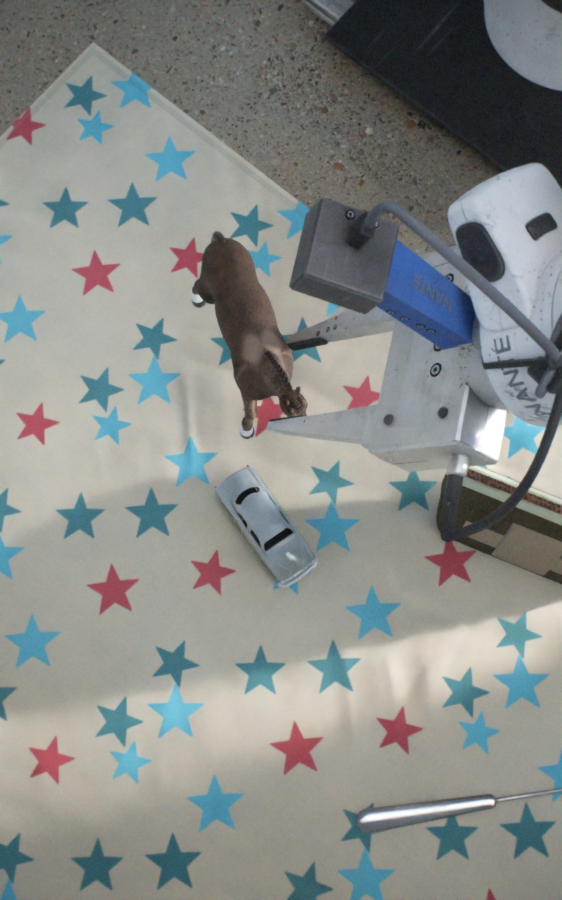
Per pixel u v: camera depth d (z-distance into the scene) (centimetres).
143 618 107.0
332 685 105.6
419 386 75.5
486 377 71.5
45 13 120.8
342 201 115.9
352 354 112.3
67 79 119.0
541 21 109.9
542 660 105.9
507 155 113.9
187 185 116.3
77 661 106.2
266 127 117.7
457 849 102.4
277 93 118.5
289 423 85.2
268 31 120.1
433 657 106.0
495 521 68.6
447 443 72.4
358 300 67.0
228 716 105.1
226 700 105.4
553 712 104.9
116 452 110.5
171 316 113.4
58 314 113.5
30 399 111.7
